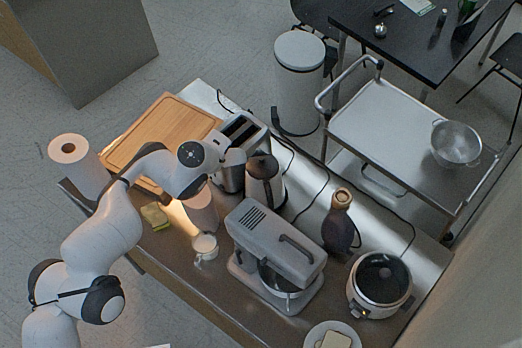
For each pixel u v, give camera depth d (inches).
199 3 129.23
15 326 87.05
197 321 92.47
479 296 24.42
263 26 129.19
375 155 74.18
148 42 113.76
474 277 31.44
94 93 109.53
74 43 97.27
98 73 106.99
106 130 107.72
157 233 60.85
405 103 79.79
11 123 104.79
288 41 95.69
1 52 112.46
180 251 60.29
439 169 74.92
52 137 104.86
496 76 134.74
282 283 58.38
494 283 22.93
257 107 117.06
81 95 106.78
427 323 39.46
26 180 99.59
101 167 58.13
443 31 95.73
